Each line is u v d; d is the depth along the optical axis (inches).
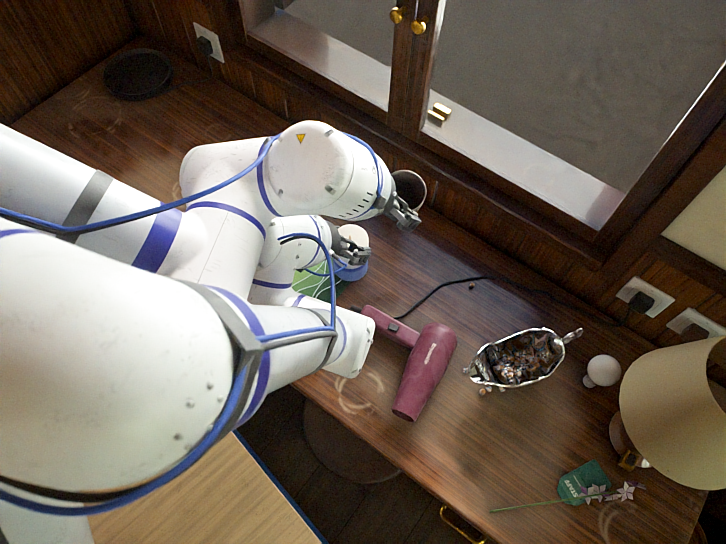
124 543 35.72
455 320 44.17
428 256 47.00
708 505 58.84
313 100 48.50
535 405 40.97
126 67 56.42
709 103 28.06
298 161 23.28
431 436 39.72
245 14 48.22
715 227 32.94
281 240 30.73
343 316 32.02
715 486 31.17
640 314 42.93
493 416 40.51
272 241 30.42
